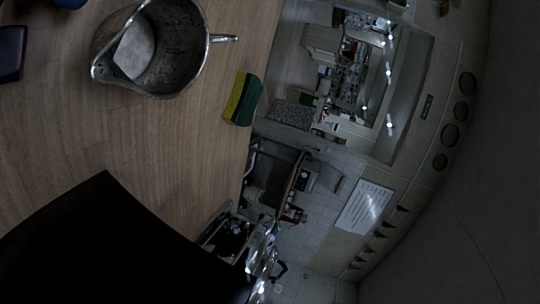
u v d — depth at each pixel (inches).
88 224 2.50
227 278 2.91
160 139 6.53
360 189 97.24
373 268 113.32
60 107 2.22
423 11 54.65
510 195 27.96
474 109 59.51
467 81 57.15
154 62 4.64
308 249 124.92
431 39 61.45
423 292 53.64
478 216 42.83
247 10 8.37
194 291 2.46
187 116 7.73
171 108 6.57
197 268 2.91
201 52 4.15
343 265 120.67
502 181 34.07
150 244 2.95
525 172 22.22
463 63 55.05
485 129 49.73
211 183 12.31
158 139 6.41
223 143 12.16
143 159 5.88
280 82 128.58
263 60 13.21
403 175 86.53
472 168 55.55
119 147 4.63
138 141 5.41
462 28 47.93
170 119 6.73
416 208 88.92
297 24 113.44
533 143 19.25
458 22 47.74
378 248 106.18
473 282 29.35
